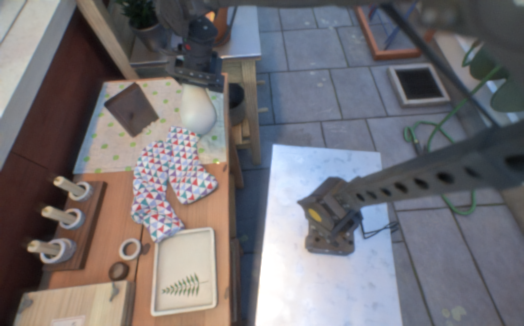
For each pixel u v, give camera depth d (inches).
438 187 9.04
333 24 79.92
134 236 20.76
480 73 42.33
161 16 15.92
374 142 59.42
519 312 43.13
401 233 49.68
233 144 38.78
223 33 30.63
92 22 26.13
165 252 19.88
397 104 64.42
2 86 17.47
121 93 21.71
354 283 21.10
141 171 23.11
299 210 24.15
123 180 23.16
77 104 26.21
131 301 18.16
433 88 64.24
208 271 19.15
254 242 49.47
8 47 19.12
